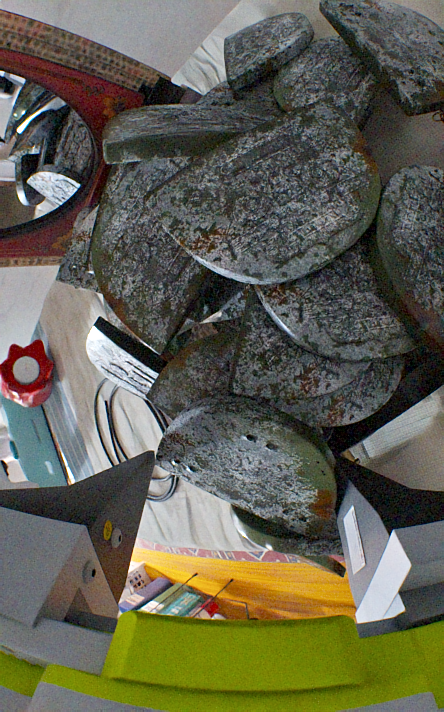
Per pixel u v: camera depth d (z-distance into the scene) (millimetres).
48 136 127
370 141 122
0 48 75
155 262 101
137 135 77
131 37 182
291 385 96
